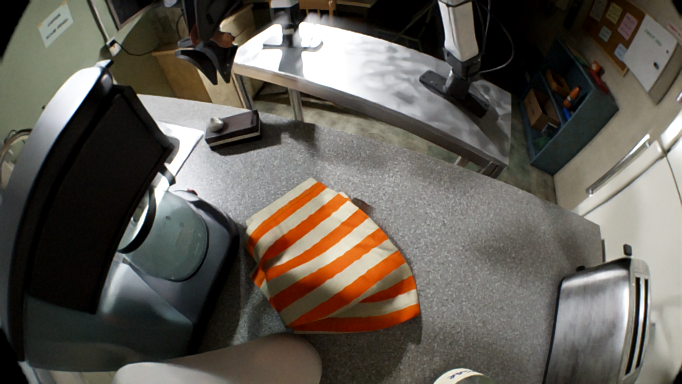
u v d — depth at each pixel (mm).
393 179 440
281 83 624
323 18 2656
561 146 1317
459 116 527
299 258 352
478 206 420
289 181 431
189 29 182
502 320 319
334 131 489
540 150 1590
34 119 296
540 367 264
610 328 156
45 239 54
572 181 1307
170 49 943
